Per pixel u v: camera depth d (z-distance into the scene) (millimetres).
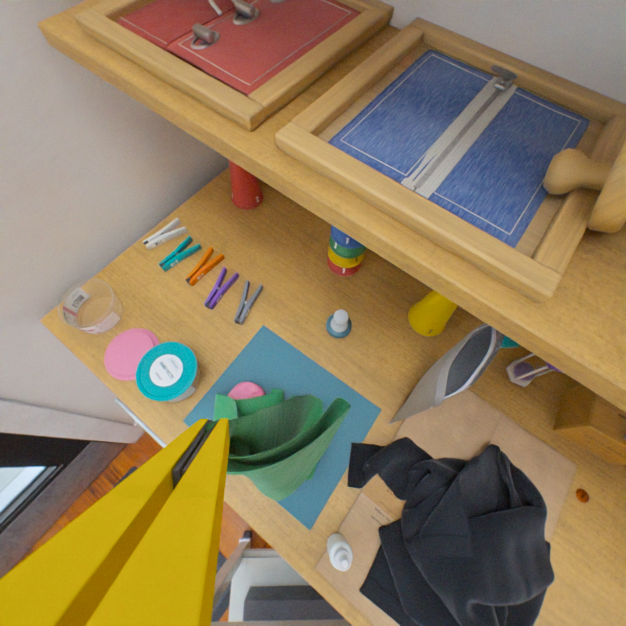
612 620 435
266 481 260
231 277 615
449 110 304
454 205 256
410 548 433
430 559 421
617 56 286
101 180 571
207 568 58
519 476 481
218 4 368
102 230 628
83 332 576
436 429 524
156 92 312
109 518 70
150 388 490
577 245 253
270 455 169
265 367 559
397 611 424
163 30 343
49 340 674
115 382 542
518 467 505
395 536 445
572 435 512
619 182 209
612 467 514
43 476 954
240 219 691
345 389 548
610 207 218
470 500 454
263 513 472
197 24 320
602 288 238
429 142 285
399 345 586
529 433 526
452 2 329
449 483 460
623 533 477
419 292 632
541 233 252
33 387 710
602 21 277
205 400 533
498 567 399
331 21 351
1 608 51
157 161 640
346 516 470
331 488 487
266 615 796
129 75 321
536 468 505
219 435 107
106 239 647
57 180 514
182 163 691
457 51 338
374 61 317
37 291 592
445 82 321
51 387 752
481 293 232
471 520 439
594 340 220
